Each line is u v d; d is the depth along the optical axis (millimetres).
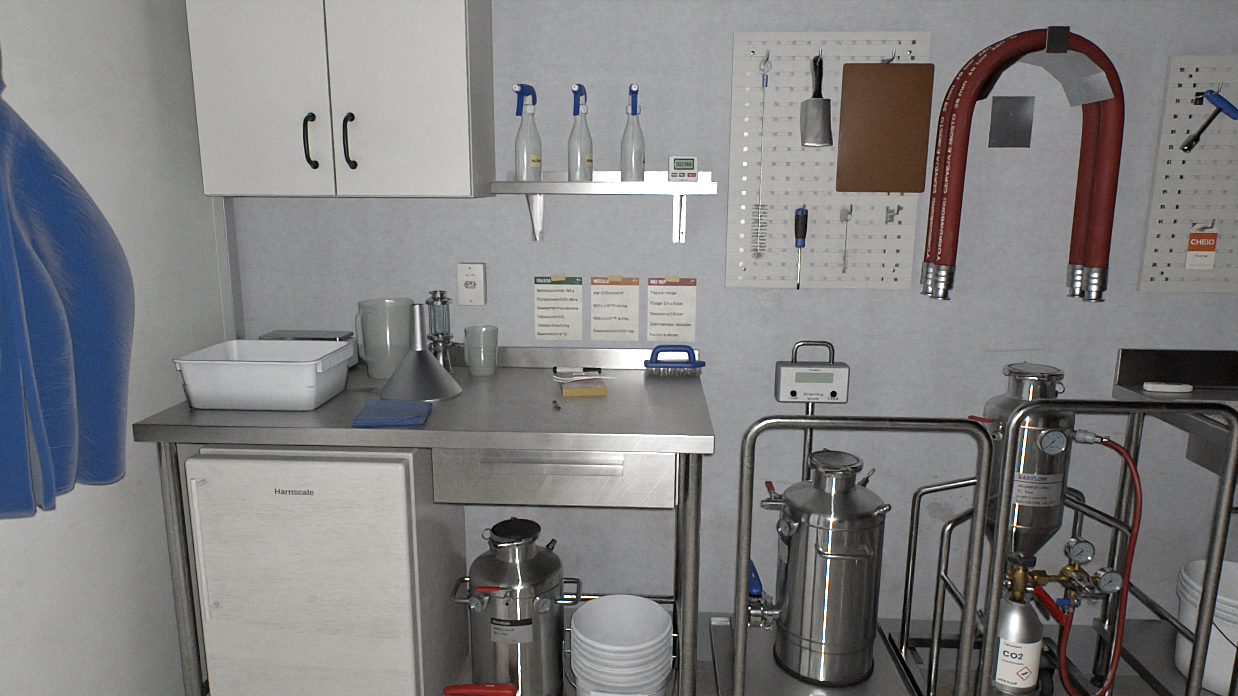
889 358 2203
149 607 1853
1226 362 2142
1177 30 1999
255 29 1824
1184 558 2274
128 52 1749
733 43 2030
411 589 1795
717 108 2094
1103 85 1868
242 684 1852
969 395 2212
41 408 1361
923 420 1547
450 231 2196
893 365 2206
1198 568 2090
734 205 2111
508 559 2037
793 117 2059
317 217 2207
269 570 1789
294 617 1810
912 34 2003
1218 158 2026
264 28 1822
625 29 2067
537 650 2024
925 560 2316
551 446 1649
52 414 1372
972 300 2160
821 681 1911
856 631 1885
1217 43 2000
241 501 1759
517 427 1678
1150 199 2063
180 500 1770
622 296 2205
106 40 1679
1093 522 2267
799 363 2110
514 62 2097
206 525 1775
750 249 2132
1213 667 1942
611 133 2121
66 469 1412
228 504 1762
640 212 2159
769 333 2207
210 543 1784
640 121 2111
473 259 2208
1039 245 2121
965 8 2014
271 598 1803
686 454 1680
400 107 1842
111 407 1453
